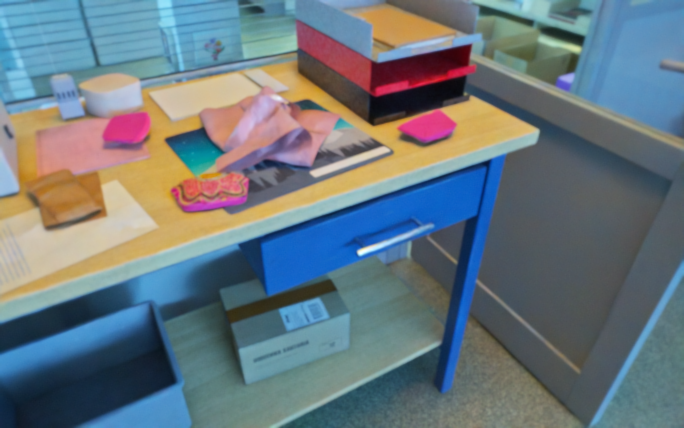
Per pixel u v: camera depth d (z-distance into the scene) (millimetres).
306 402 1229
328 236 857
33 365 1188
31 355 1171
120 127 906
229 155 834
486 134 937
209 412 1208
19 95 3238
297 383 1273
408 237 900
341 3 1162
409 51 909
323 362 1325
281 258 828
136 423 1071
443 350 1391
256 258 855
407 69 1031
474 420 1422
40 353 1180
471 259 1156
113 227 706
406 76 999
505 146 925
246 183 784
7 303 594
